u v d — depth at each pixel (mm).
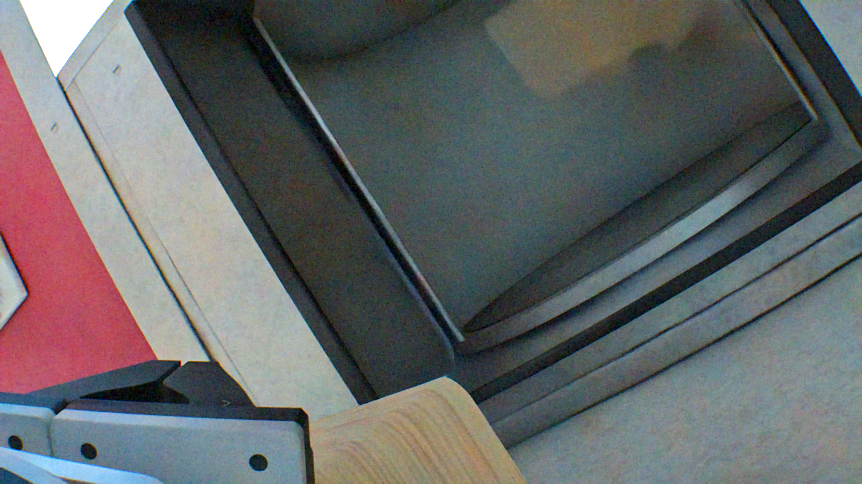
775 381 227
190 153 411
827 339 227
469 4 734
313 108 498
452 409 183
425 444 177
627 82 695
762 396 223
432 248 632
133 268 445
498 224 696
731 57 610
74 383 156
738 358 272
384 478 170
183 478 108
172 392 156
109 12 419
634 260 370
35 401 113
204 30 449
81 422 107
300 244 409
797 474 163
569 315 402
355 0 582
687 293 310
